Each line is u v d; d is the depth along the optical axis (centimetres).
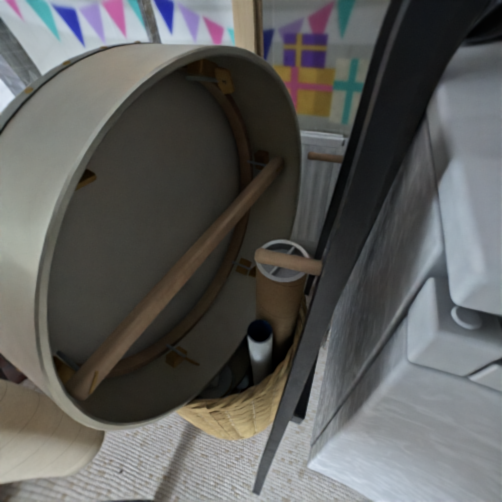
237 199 46.3
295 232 109.8
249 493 73.0
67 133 20.5
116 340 32.4
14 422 55.9
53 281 33.8
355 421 31.7
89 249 36.7
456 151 18.8
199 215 53.7
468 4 22.8
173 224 48.5
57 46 93.8
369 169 19.2
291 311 46.6
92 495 75.9
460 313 16.1
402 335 21.0
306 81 77.2
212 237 41.6
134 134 36.9
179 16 75.4
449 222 16.6
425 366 18.9
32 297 19.8
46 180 19.8
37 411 60.2
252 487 73.7
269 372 56.8
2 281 21.7
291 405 40.3
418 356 17.9
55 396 23.5
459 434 24.3
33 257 19.4
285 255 28.5
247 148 54.9
